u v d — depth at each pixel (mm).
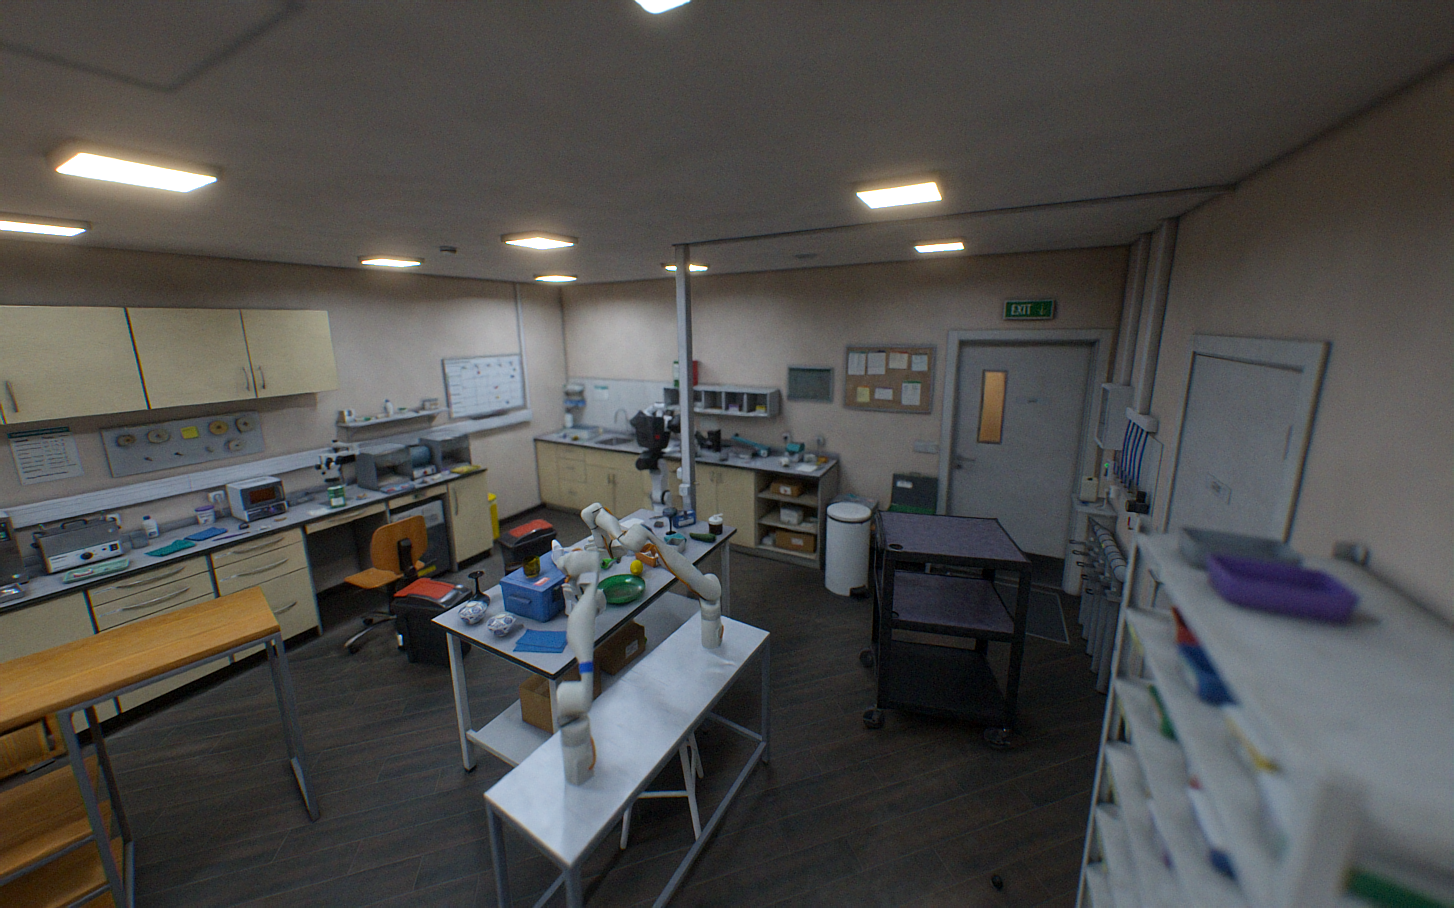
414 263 3618
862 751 2570
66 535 2735
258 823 2242
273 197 1925
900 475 4453
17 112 1160
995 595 2784
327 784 2430
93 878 1789
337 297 4042
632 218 2397
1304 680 781
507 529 5485
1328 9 848
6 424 2725
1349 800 569
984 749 2571
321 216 2255
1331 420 1288
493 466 5454
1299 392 1406
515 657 2045
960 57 983
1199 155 1598
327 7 802
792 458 4671
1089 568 3513
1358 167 1272
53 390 2658
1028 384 3977
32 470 2809
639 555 2847
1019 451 4090
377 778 2459
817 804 2291
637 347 5685
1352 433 1210
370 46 913
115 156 1377
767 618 3747
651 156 1527
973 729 2698
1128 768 1373
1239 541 1169
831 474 4579
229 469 3502
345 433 4169
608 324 5830
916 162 1624
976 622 2536
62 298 2855
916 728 2711
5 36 866
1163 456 2473
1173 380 2429
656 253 3557
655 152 1493
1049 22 872
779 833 2163
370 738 2701
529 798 1557
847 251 3605
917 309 4200
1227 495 1792
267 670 3257
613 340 5835
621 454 5302
